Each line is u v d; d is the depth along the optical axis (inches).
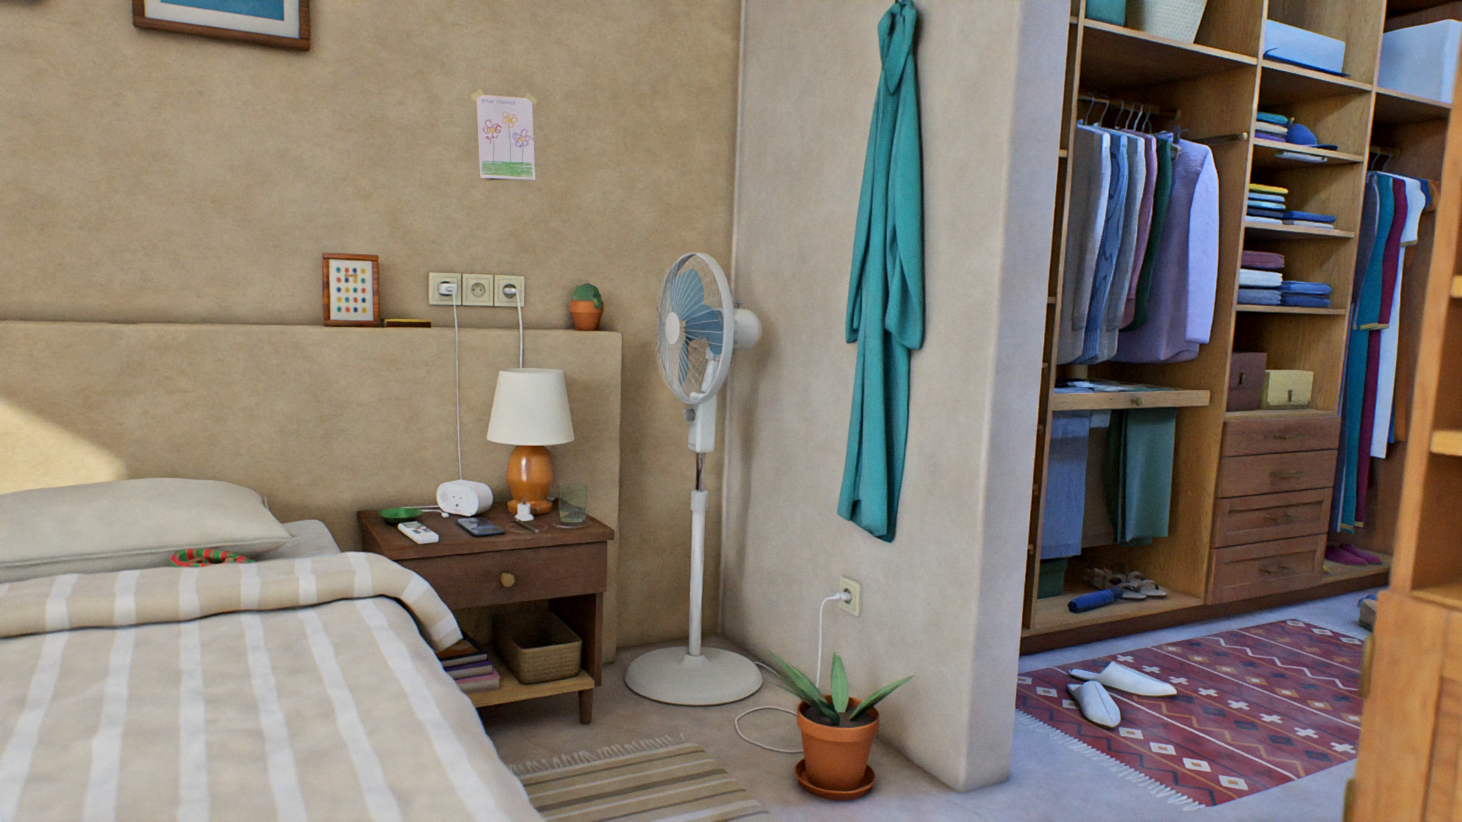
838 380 100.11
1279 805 86.00
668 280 108.23
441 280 101.89
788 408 108.56
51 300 86.79
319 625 60.93
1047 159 80.90
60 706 48.36
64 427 84.51
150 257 89.87
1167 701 107.33
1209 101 129.56
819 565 104.16
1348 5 138.02
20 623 56.68
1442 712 37.62
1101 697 103.08
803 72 103.95
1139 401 121.94
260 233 93.84
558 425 96.01
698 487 106.11
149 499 73.98
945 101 84.96
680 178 113.48
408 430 98.16
